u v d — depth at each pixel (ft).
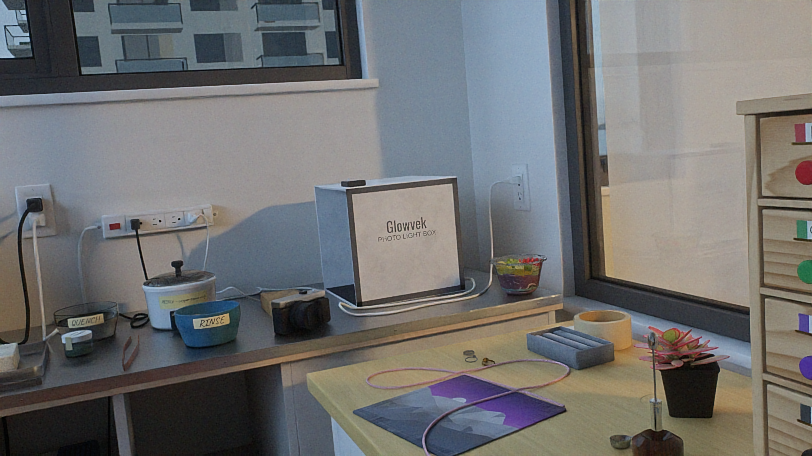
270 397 4.654
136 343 4.403
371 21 5.996
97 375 3.786
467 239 6.495
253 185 5.731
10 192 5.088
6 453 5.168
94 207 5.302
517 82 5.588
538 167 5.460
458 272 5.098
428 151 6.283
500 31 5.731
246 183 5.709
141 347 4.295
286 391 4.214
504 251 6.109
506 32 5.648
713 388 2.864
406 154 6.207
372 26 6.003
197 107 5.523
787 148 2.215
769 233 2.315
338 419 3.401
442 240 5.031
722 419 2.883
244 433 5.712
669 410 2.946
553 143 5.235
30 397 3.606
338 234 5.585
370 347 4.394
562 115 5.237
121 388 3.772
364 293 4.841
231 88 5.538
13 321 5.158
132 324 4.870
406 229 4.921
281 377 4.201
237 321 4.255
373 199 4.814
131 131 5.358
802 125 2.156
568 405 3.167
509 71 5.678
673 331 2.983
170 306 4.613
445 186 5.008
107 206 5.335
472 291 5.079
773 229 2.299
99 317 4.458
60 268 5.247
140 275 5.460
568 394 3.299
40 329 5.036
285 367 4.201
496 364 3.795
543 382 3.485
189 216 5.409
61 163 5.196
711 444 2.670
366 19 5.978
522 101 5.555
